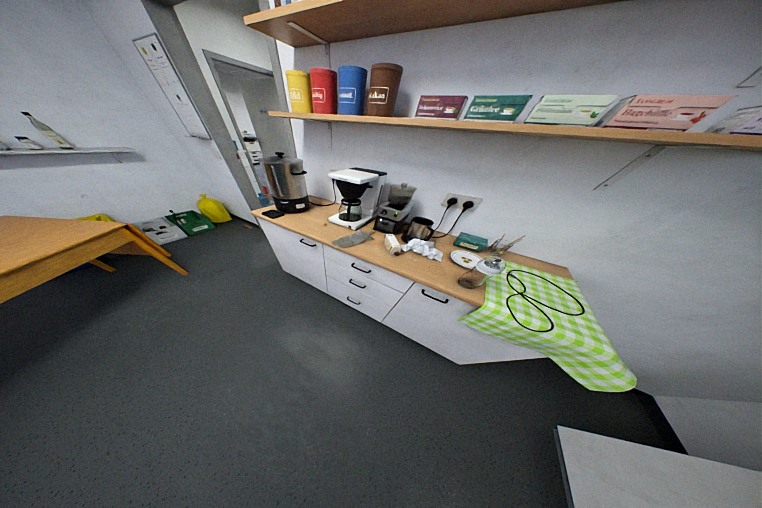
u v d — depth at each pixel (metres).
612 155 0.487
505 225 0.752
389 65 0.492
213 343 1.079
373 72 0.519
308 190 1.262
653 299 0.666
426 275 0.634
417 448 0.778
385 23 0.489
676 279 0.594
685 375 0.801
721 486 0.449
